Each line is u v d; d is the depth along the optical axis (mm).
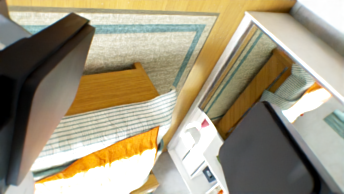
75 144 1112
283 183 59
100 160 1232
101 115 1258
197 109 2772
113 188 1768
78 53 56
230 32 2012
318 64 1626
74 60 55
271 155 67
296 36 1869
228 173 83
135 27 1442
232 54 2100
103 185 1558
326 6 1787
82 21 60
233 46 2056
